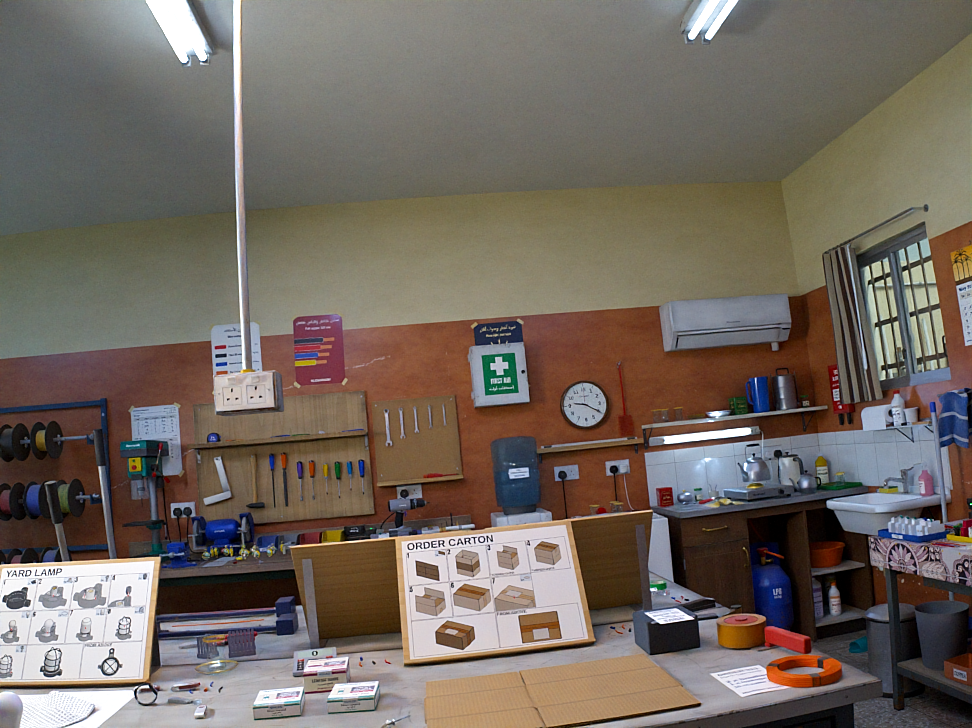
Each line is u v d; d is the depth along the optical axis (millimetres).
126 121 3050
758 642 1453
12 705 1138
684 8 2615
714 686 1264
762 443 4406
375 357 4309
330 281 4342
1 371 4107
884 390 3760
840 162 3968
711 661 1411
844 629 3916
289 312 4299
